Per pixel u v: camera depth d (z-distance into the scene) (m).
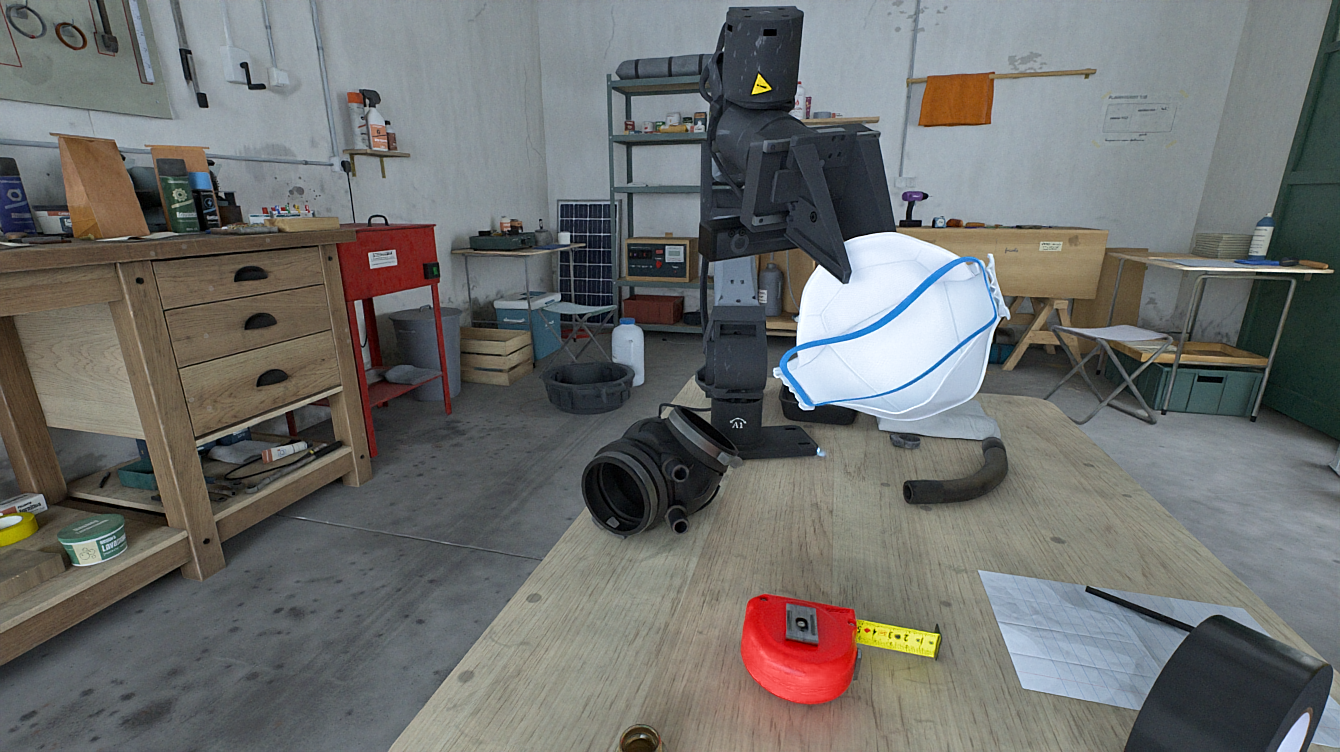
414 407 2.947
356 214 2.867
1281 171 2.990
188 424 1.536
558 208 4.713
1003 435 0.757
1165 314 3.841
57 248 1.220
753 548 0.514
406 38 3.104
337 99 2.710
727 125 0.513
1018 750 0.325
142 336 1.418
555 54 4.428
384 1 2.940
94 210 1.493
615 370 3.125
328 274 1.929
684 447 0.529
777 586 0.463
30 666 1.314
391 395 2.460
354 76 2.794
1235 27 3.369
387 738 1.135
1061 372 3.502
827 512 0.572
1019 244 3.386
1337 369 2.530
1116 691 0.363
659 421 0.555
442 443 2.509
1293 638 0.407
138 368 1.437
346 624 1.440
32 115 1.696
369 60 2.875
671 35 4.176
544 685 0.370
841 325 0.458
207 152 2.171
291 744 1.123
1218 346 3.077
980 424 0.748
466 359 3.300
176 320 1.491
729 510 0.577
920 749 0.326
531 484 2.145
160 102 1.983
